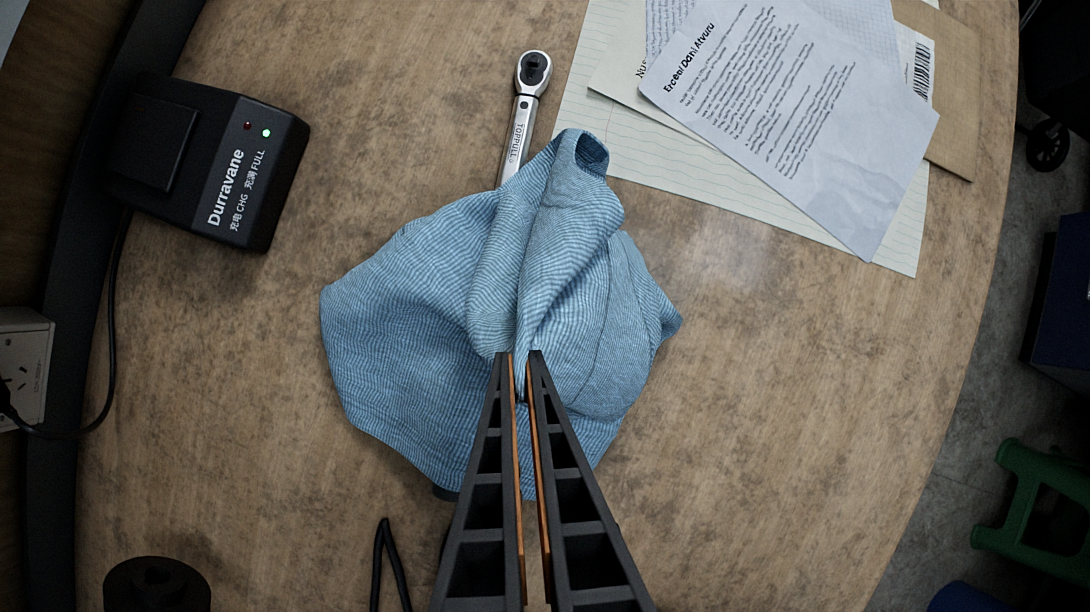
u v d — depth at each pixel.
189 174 0.282
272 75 0.330
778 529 0.324
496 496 0.105
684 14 0.315
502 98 0.324
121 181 0.284
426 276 0.269
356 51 0.327
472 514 0.100
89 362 0.344
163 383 0.341
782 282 0.320
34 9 0.198
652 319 0.250
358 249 0.331
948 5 0.305
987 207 0.310
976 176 0.310
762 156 0.316
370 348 0.300
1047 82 0.771
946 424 0.317
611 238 0.223
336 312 0.292
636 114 0.320
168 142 0.276
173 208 0.283
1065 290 0.947
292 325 0.334
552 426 0.119
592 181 0.211
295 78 0.329
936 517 1.157
